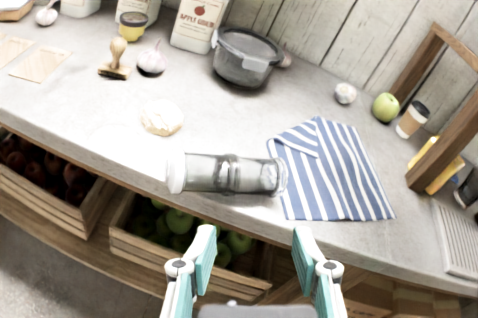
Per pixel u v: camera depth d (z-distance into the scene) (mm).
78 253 780
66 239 789
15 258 818
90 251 802
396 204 542
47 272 854
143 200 979
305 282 171
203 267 172
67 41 513
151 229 856
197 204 407
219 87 574
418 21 663
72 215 720
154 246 728
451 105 810
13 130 440
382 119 744
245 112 549
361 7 689
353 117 705
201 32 590
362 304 837
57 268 883
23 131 375
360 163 577
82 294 868
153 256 771
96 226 862
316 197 469
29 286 785
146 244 729
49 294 807
